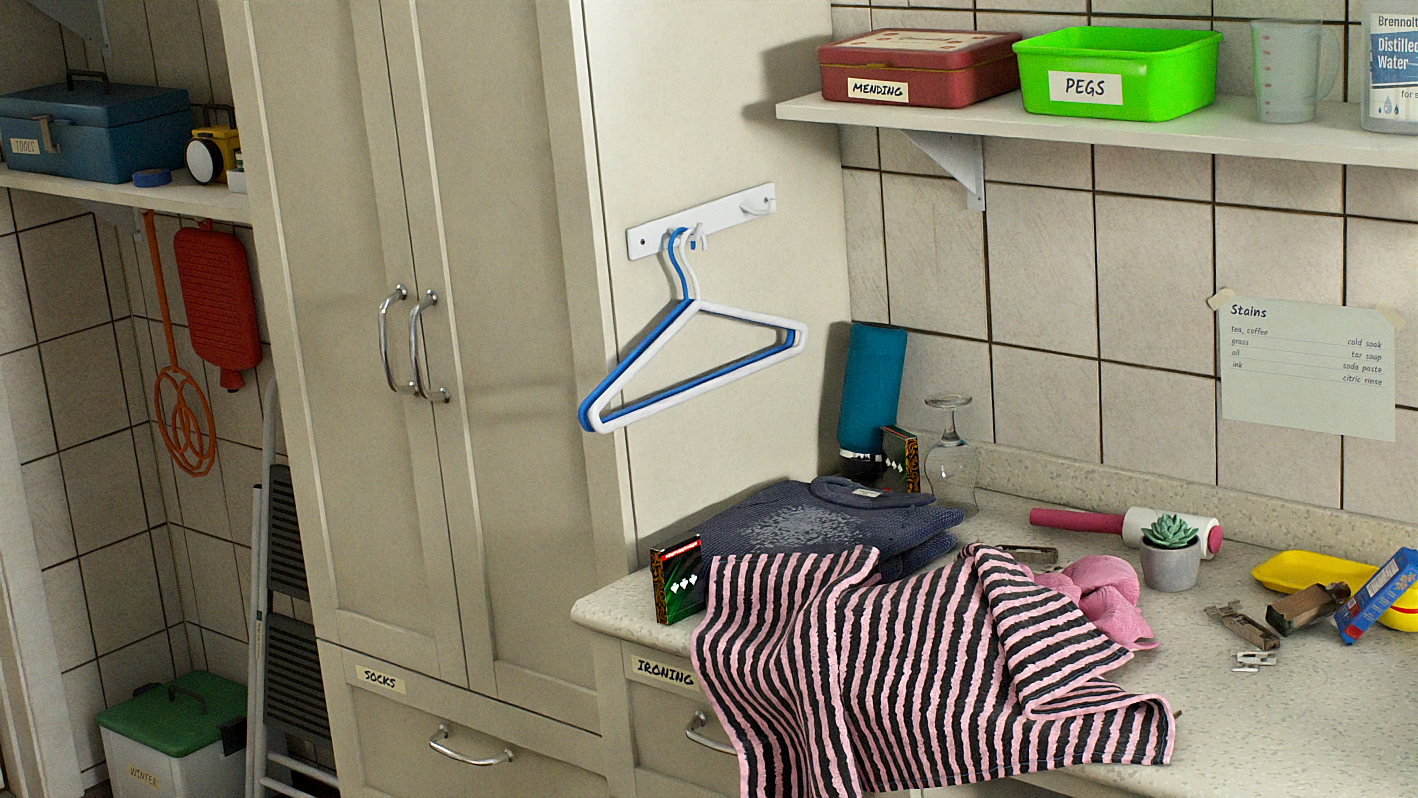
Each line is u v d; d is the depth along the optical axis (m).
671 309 2.587
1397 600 2.243
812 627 2.299
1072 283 2.601
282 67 2.783
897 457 2.720
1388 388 2.361
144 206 3.389
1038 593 2.278
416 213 2.675
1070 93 2.328
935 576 2.299
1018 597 2.256
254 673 3.855
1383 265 2.325
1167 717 2.073
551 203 2.517
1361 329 2.362
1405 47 2.086
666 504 2.633
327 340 2.890
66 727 4.052
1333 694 2.145
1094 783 2.127
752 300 2.695
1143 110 2.276
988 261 2.676
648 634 2.447
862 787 2.304
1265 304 2.433
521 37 2.470
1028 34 2.541
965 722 2.160
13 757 4.063
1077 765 2.077
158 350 4.013
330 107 2.741
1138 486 2.600
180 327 3.942
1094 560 2.364
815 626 2.297
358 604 3.023
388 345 2.804
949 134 2.591
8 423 3.866
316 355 2.917
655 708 2.521
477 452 2.745
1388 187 2.295
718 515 2.619
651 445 2.597
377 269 2.773
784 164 2.701
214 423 3.958
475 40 2.523
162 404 4.061
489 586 2.809
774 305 2.728
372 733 3.094
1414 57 2.083
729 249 2.648
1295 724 2.092
